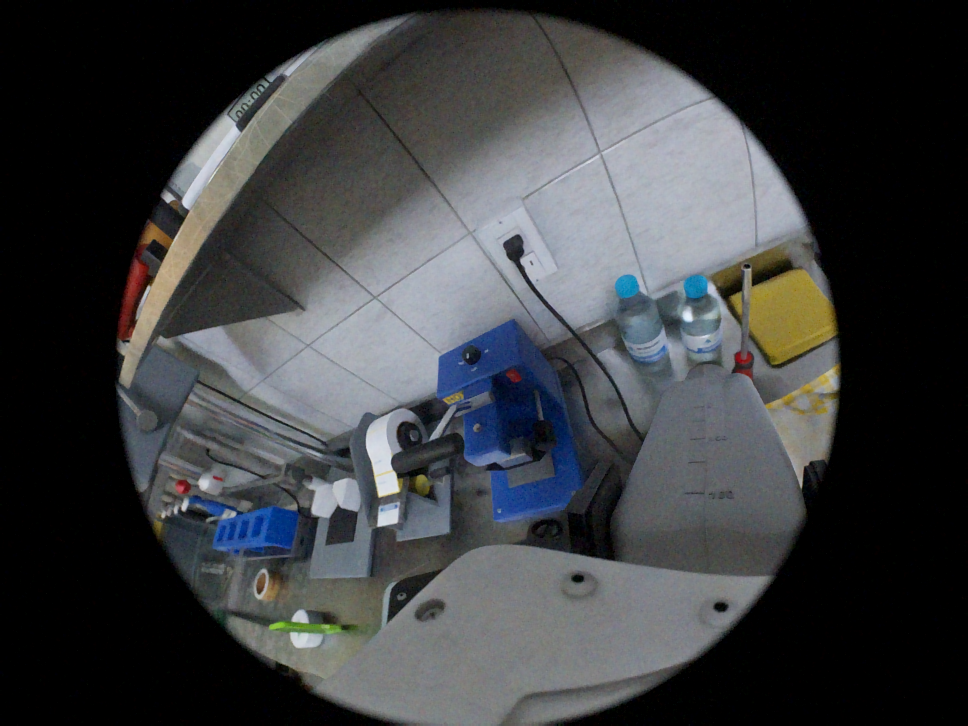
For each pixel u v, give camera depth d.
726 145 0.348
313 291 0.516
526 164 0.380
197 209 0.188
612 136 0.353
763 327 0.459
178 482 0.637
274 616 0.915
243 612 1.014
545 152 0.369
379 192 0.399
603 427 0.553
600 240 0.466
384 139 0.350
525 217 0.401
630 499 0.102
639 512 0.094
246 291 0.463
